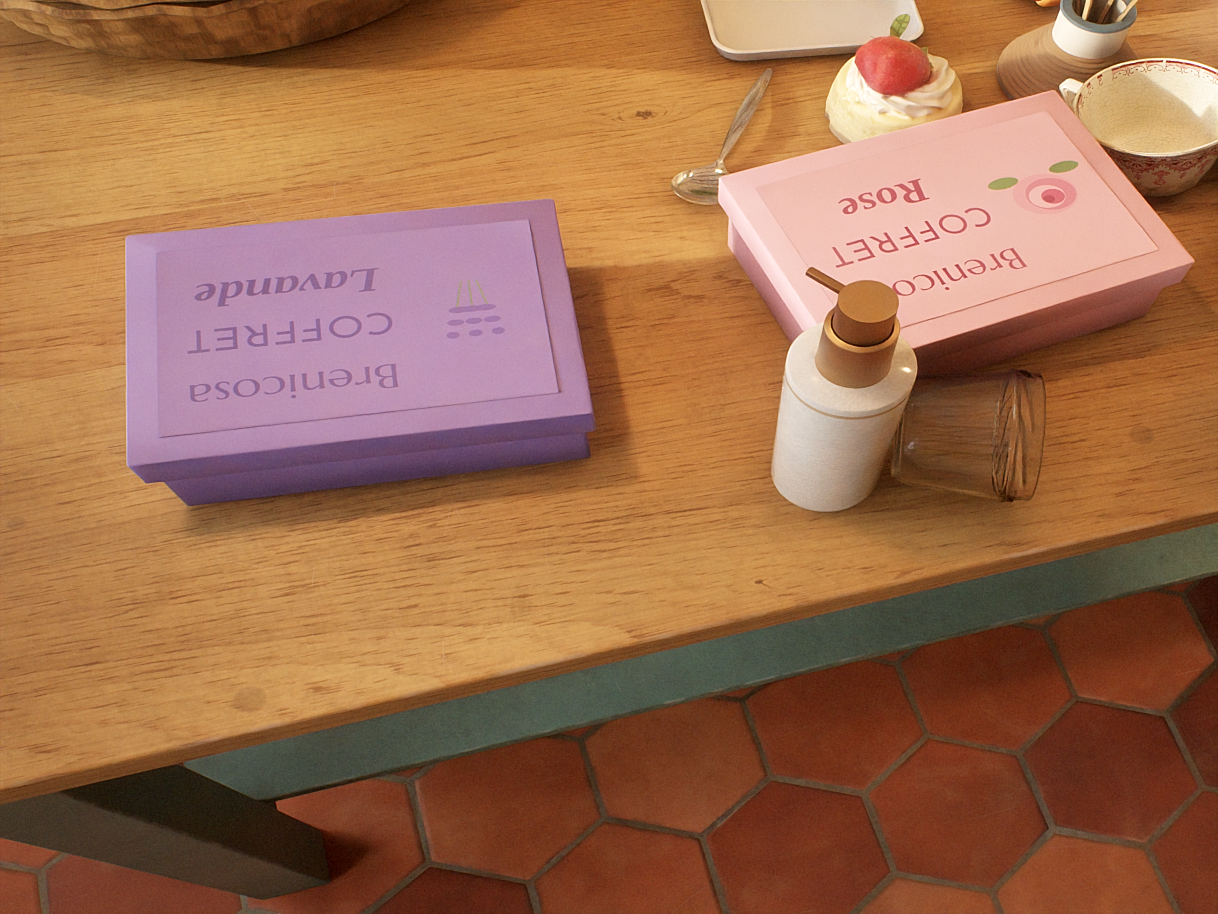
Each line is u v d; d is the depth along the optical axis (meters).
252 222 0.800
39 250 0.777
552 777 1.403
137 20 0.782
